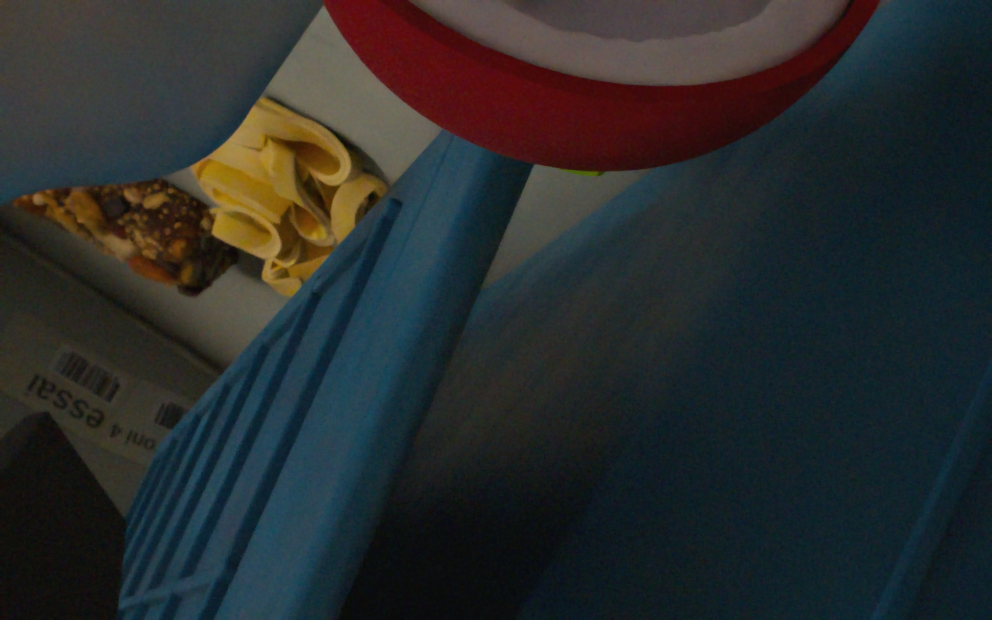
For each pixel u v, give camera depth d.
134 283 0.660
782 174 0.233
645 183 0.328
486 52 0.144
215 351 0.687
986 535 0.212
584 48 0.147
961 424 0.215
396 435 0.173
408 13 0.145
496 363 0.341
